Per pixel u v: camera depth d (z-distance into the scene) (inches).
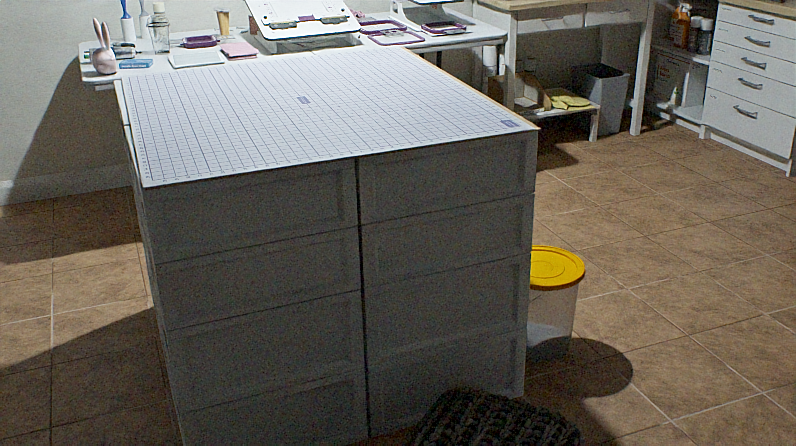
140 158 73.73
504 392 93.22
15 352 104.93
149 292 118.34
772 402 91.95
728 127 163.60
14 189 148.69
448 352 87.20
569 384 95.91
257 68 102.82
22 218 143.52
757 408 91.05
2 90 141.75
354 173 74.27
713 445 85.70
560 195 146.99
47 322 111.46
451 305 85.49
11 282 122.14
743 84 157.73
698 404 91.95
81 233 137.26
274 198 72.89
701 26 170.59
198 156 73.84
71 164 151.20
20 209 147.18
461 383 90.52
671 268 121.09
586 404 92.43
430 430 79.29
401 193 77.68
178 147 76.21
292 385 81.47
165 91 94.05
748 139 159.04
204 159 73.08
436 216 79.53
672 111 180.08
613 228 134.00
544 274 97.34
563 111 166.24
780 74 148.74
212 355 77.02
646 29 165.42
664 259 123.73
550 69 181.63
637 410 91.24
